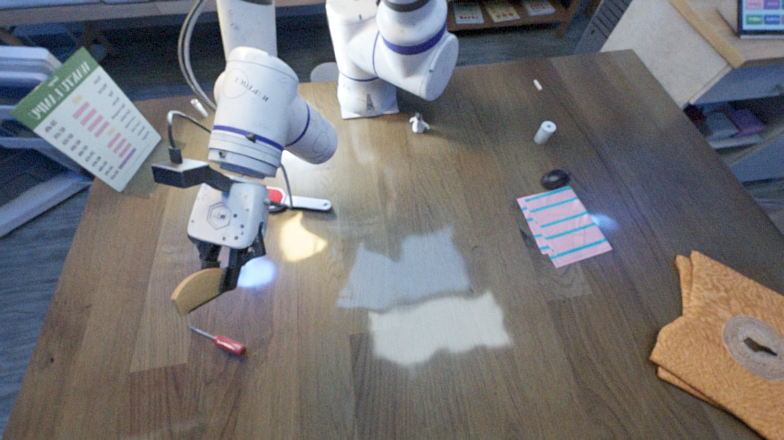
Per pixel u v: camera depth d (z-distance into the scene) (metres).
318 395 0.609
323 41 2.318
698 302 0.665
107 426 0.584
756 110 1.340
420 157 0.885
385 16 0.617
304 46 2.290
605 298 0.699
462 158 0.884
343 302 0.693
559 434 0.581
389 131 0.930
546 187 0.824
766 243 0.764
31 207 1.559
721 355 0.616
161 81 2.106
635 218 0.795
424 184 0.842
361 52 0.755
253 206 0.417
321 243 0.759
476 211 0.803
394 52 0.663
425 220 0.790
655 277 0.723
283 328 0.667
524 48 2.289
